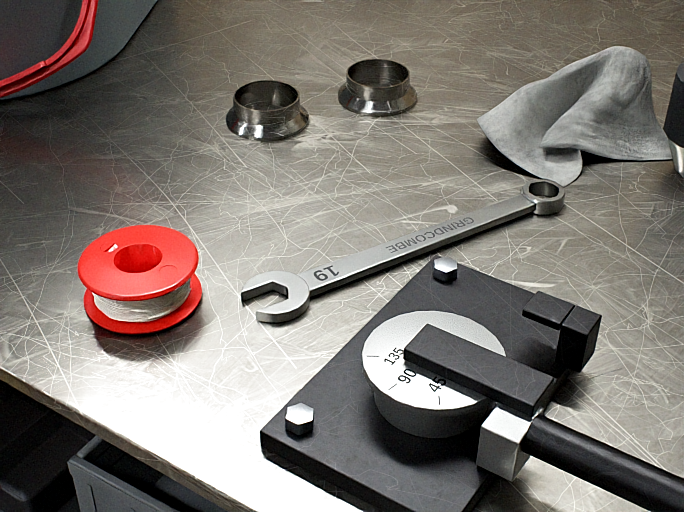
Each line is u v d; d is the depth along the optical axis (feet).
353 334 1.942
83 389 1.816
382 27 3.040
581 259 2.139
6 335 1.928
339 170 2.405
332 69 2.818
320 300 2.021
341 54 2.893
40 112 2.607
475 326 1.765
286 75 2.786
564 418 1.774
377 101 2.609
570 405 1.799
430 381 1.655
